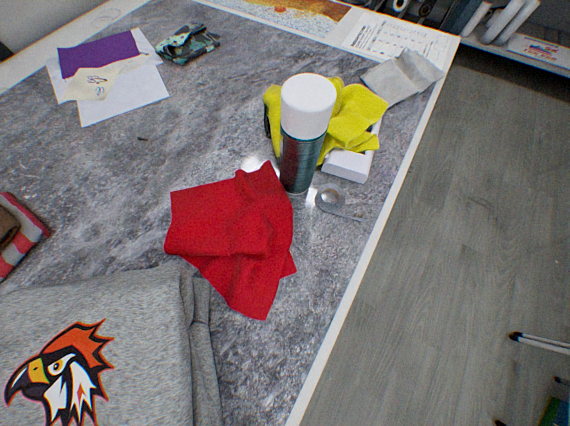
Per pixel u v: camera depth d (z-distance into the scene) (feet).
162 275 0.745
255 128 1.404
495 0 5.483
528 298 3.234
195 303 0.902
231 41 1.808
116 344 0.635
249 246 0.955
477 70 5.455
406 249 3.563
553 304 3.194
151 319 0.657
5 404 0.600
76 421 0.592
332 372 2.883
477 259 3.485
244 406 0.824
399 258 3.503
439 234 3.664
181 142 1.360
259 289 0.969
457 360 2.922
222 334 0.925
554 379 2.813
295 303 0.974
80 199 1.199
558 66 4.501
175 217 1.144
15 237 1.070
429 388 2.799
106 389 0.596
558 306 3.181
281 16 1.970
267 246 0.956
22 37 1.806
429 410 2.705
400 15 6.309
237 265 1.001
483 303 3.213
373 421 2.668
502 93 5.100
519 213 3.813
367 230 1.113
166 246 1.002
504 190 4.007
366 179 1.170
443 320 3.126
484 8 4.425
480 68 5.489
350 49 1.756
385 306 3.212
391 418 2.678
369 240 1.096
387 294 3.280
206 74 1.632
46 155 1.329
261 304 0.932
